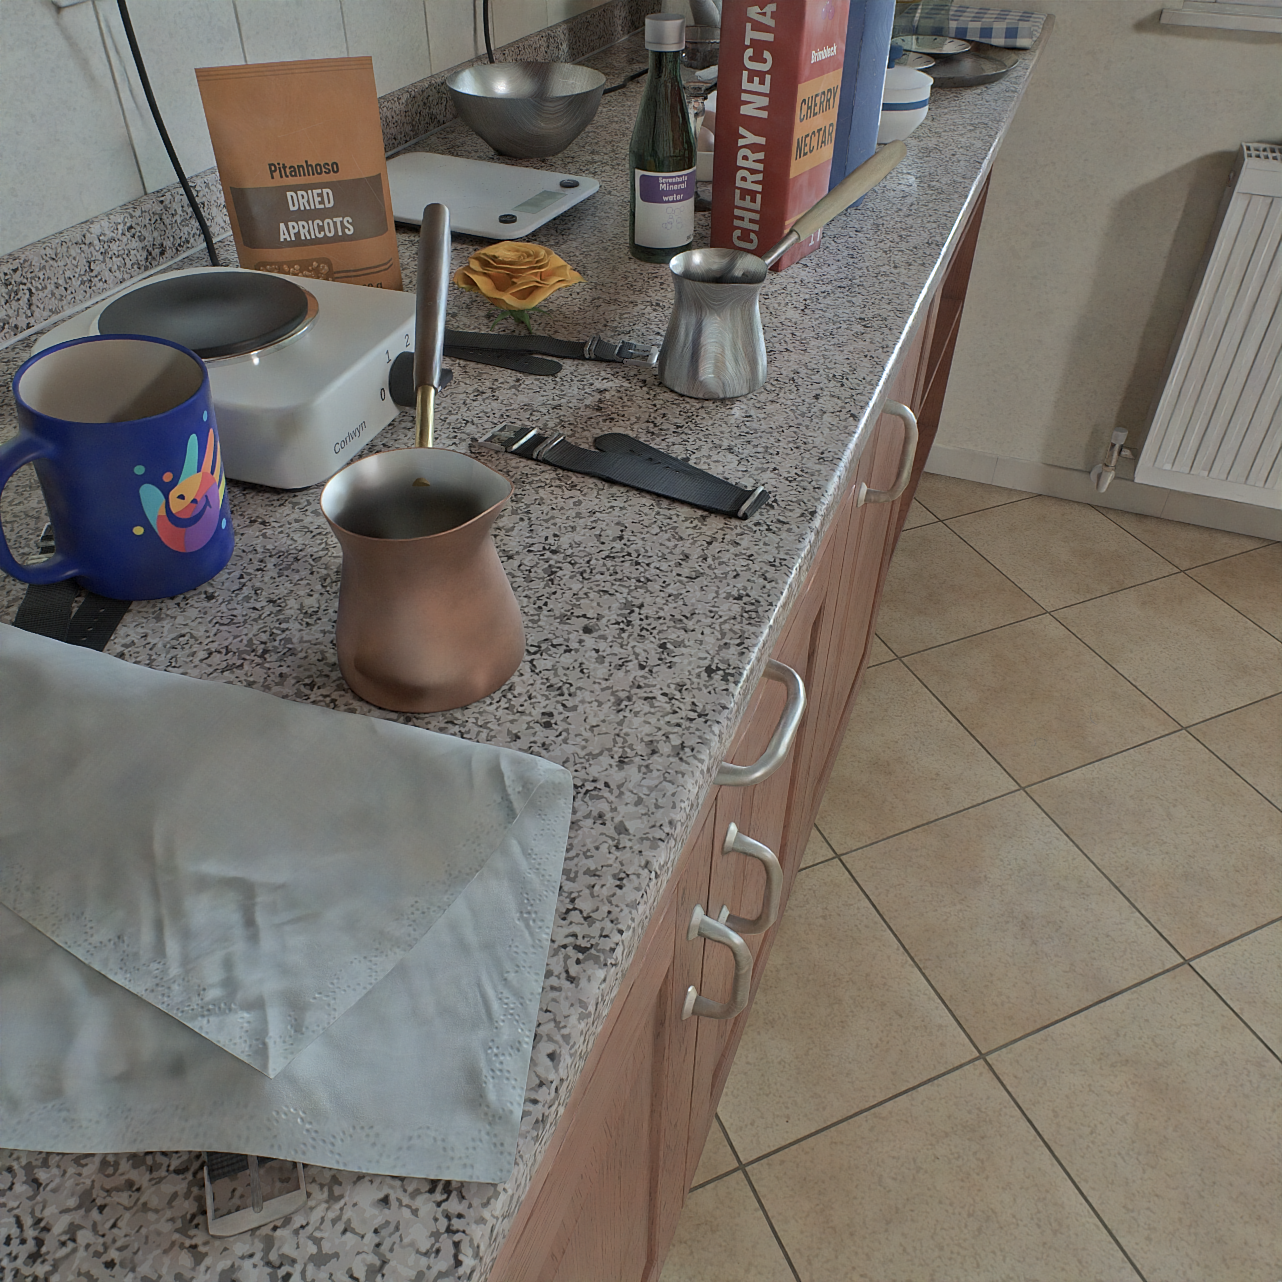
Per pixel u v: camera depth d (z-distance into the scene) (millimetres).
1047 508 2243
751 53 774
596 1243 646
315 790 413
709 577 537
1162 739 1714
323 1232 297
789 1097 1249
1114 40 1765
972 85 1358
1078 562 2092
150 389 522
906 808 1597
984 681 1819
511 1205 315
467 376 710
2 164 722
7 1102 323
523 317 765
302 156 729
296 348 607
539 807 417
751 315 667
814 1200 1160
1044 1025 1324
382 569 422
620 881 391
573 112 1049
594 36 1488
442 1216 301
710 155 1016
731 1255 1116
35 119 737
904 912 1452
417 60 1137
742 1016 1152
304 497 592
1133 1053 1295
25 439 454
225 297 644
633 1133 676
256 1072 322
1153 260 1942
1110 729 1730
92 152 786
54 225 771
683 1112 876
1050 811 1594
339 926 371
